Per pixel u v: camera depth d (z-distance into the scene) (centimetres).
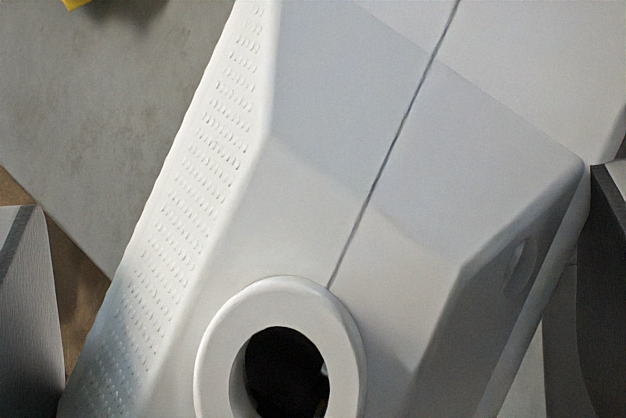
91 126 63.8
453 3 13.3
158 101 60.5
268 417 17.2
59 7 65.5
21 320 12.5
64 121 65.2
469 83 13.3
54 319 14.0
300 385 19.7
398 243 11.9
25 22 67.4
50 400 13.6
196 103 13.7
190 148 13.4
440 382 12.4
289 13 13.0
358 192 12.0
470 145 12.8
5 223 13.0
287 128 12.1
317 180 12.0
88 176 63.9
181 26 59.5
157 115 60.6
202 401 11.3
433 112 12.9
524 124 13.2
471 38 13.3
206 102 13.5
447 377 12.4
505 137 13.0
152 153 60.8
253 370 19.8
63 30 65.3
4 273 12.0
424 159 12.5
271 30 12.8
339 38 13.0
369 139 12.4
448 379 12.5
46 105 66.2
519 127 13.2
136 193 61.6
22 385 12.4
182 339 12.1
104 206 63.1
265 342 19.8
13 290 12.2
